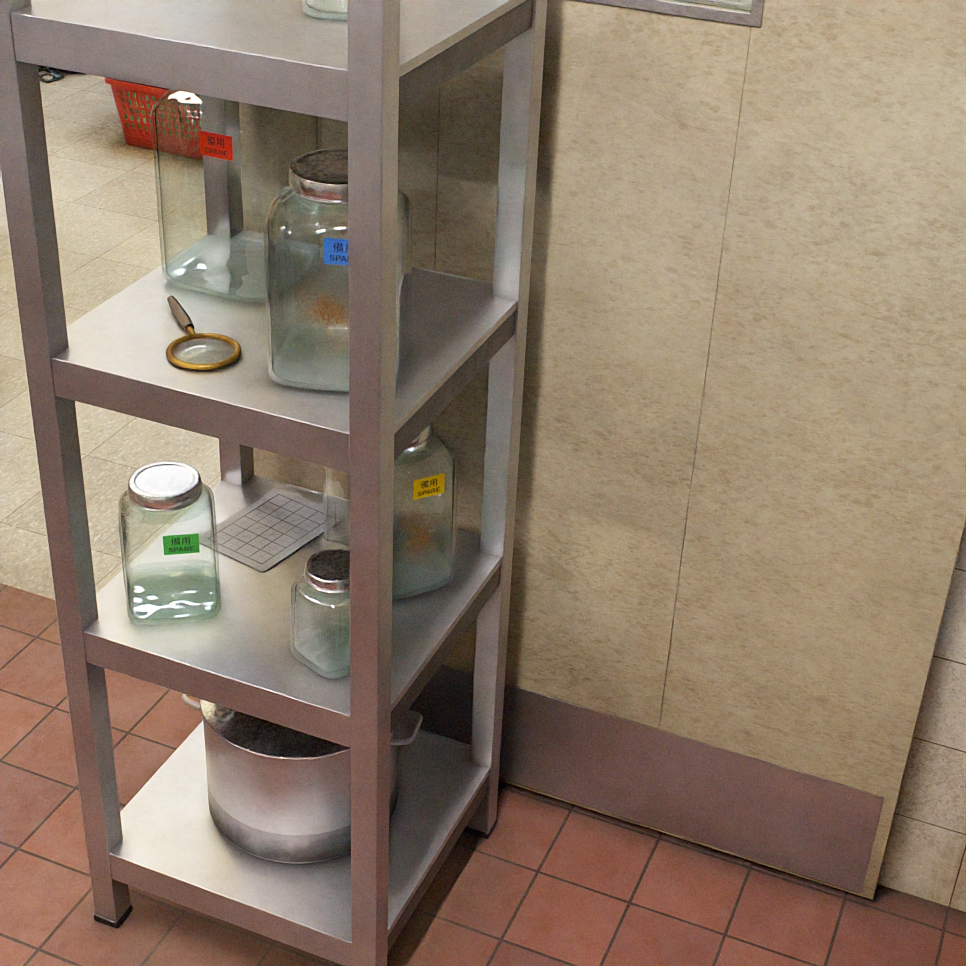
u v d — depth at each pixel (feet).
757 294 6.535
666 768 7.978
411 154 6.868
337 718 6.249
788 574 7.134
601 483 7.304
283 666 6.472
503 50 6.465
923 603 6.927
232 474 7.654
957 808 7.586
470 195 6.851
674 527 7.260
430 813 7.621
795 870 7.963
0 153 5.538
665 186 6.469
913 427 6.543
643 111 6.351
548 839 8.187
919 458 6.600
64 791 8.342
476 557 7.217
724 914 7.792
